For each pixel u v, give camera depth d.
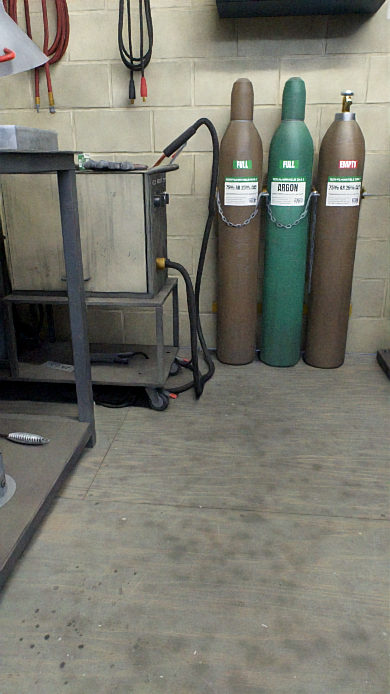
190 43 2.099
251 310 2.255
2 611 1.073
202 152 2.238
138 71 2.155
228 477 1.517
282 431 1.770
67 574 1.167
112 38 2.124
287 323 2.230
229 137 2.027
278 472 1.540
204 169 2.257
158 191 1.811
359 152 1.986
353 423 1.820
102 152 2.283
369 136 2.139
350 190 2.023
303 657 0.971
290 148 1.993
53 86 2.212
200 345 2.536
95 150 2.282
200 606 1.082
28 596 1.109
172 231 2.364
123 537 1.280
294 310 2.219
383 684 0.920
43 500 1.276
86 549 1.241
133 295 1.806
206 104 2.167
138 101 2.194
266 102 2.139
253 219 2.119
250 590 1.121
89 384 1.611
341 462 1.589
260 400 1.996
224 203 2.111
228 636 1.014
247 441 1.709
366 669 0.947
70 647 0.993
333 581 1.144
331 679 0.929
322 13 1.989
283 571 1.172
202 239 2.361
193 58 2.119
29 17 2.109
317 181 2.096
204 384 2.140
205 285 2.432
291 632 1.022
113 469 1.559
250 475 1.526
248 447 1.674
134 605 1.085
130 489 1.465
